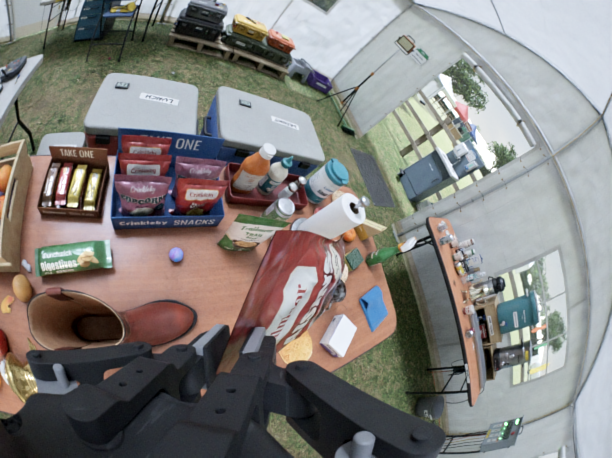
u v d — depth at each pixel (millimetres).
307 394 58
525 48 1113
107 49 1260
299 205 811
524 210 1562
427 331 2366
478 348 1460
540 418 738
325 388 57
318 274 151
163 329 401
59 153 348
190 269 540
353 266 864
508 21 973
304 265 131
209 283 556
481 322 1773
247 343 93
